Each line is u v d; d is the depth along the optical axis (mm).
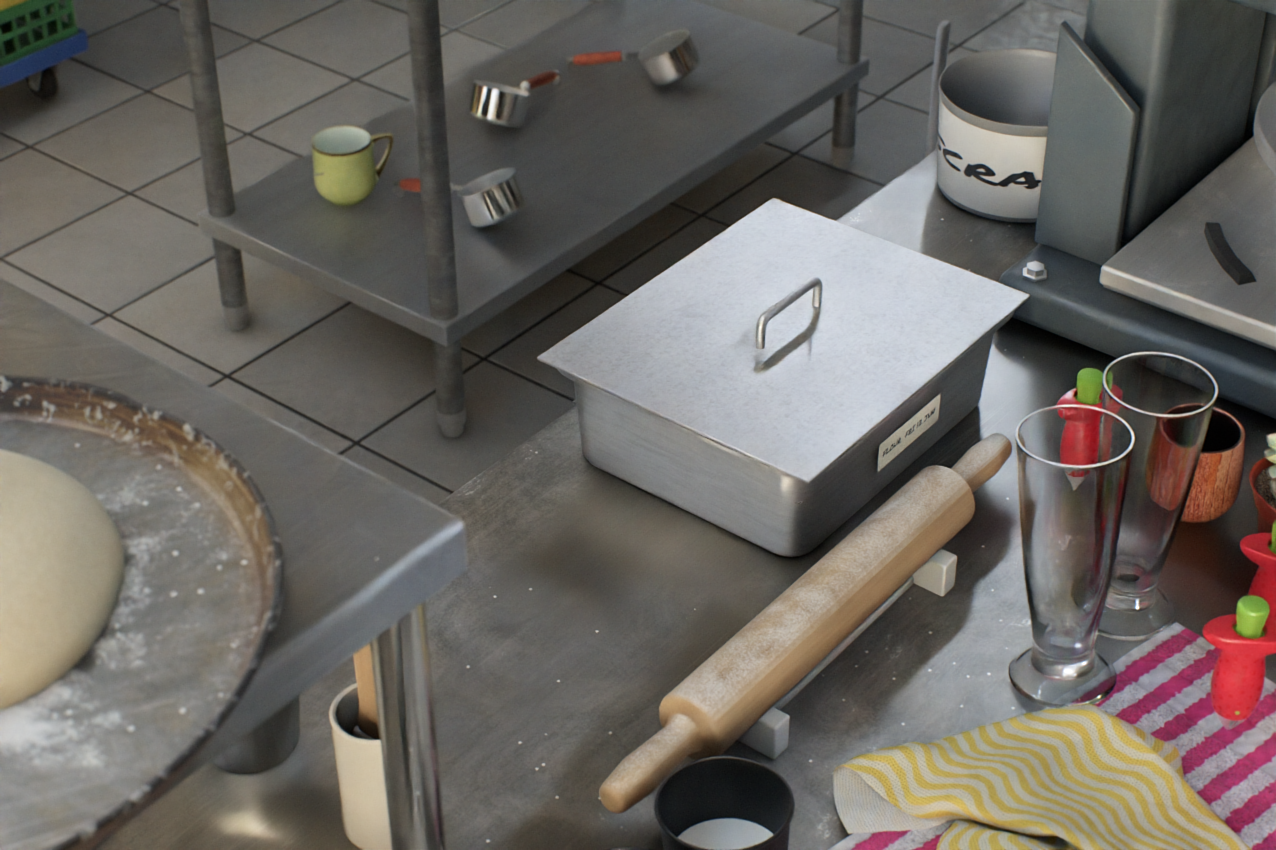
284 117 4186
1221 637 1405
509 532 1656
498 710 1492
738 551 1635
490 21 4543
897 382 1639
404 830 1118
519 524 1665
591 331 1702
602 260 3732
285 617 971
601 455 1706
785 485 1577
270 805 1419
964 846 1336
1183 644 1537
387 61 4388
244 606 973
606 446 1695
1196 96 1894
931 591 1593
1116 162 1829
